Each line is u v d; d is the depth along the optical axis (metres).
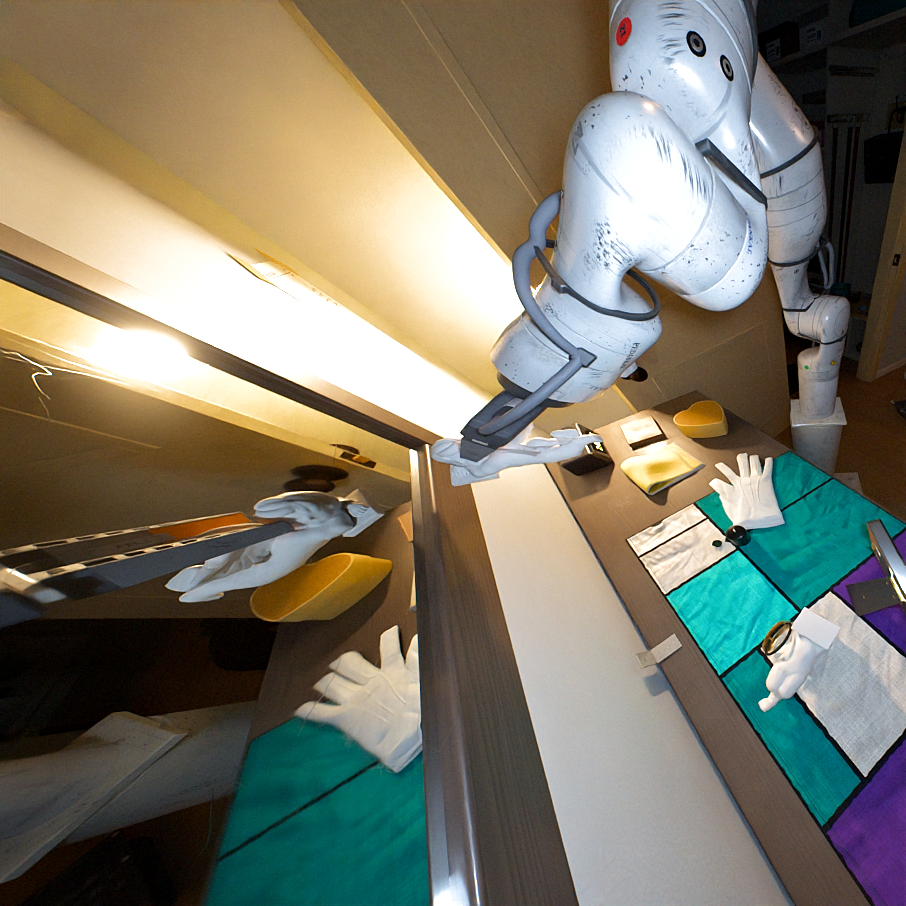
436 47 0.370
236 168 0.444
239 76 0.405
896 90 1.461
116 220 0.276
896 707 0.346
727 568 0.481
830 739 0.331
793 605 0.434
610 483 0.636
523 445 0.291
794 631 0.373
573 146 0.113
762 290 1.046
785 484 0.598
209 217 0.406
